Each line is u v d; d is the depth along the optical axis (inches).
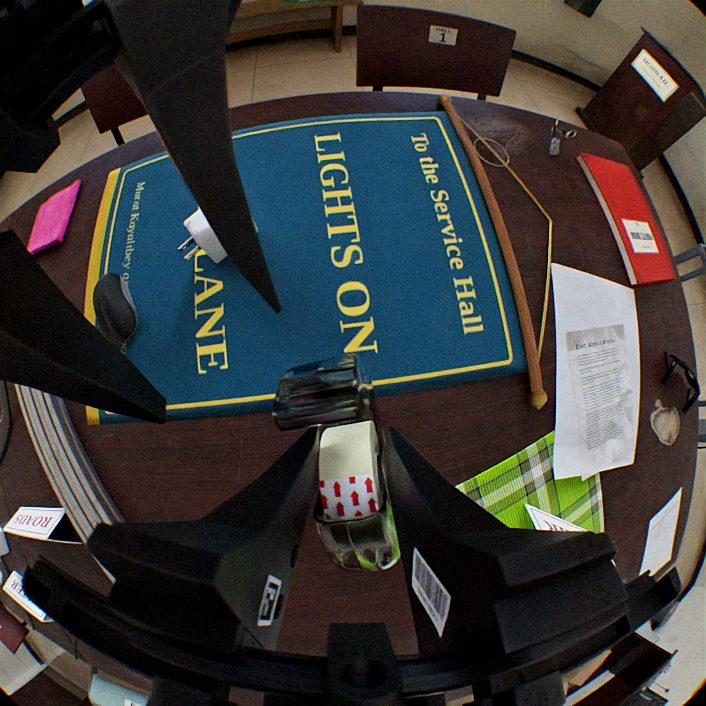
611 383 14.04
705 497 42.65
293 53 52.63
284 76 50.92
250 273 2.51
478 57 19.33
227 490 12.52
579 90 59.45
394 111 15.75
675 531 12.87
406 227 14.50
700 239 52.01
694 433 14.12
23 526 8.89
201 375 13.12
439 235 14.49
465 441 13.33
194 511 12.26
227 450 12.78
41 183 45.40
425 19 15.66
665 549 12.56
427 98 16.15
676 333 15.07
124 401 2.37
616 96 38.57
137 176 14.38
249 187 14.46
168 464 12.50
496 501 12.84
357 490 3.99
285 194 14.47
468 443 13.33
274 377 13.28
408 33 17.26
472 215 14.54
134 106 20.05
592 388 13.88
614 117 43.65
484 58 19.35
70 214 13.74
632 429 13.78
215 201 2.00
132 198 14.16
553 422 13.64
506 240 13.97
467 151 14.86
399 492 3.55
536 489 12.98
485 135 15.91
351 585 12.14
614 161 17.02
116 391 2.29
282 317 13.64
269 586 2.24
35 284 2.03
